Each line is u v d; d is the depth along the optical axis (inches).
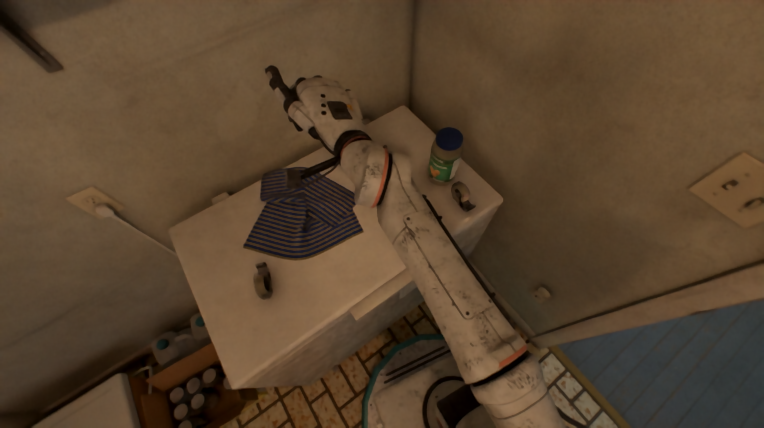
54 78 24.37
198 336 55.32
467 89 39.27
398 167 16.05
